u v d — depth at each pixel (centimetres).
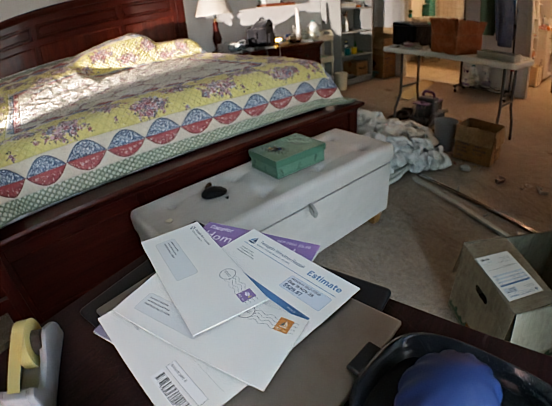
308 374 36.1
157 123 147.4
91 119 134.7
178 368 37.0
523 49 376.3
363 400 34.4
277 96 184.2
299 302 44.5
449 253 166.6
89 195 132.4
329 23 450.3
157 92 158.4
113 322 43.3
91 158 133.0
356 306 43.8
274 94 182.5
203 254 54.1
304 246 54.7
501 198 205.3
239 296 45.6
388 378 36.7
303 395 34.0
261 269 50.6
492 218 188.1
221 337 40.3
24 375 36.5
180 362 37.7
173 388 34.8
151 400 33.6
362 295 46.6
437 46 258.1
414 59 666.0
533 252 127.6
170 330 41.6
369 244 178.7
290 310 43.5
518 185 217.4
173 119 151.3
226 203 133.1
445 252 167.6
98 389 37.8
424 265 161.2
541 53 474.4
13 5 228.1
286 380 35.7
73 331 45.9
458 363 27.0
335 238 167.5
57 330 43.3
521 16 357.8
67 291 137.3
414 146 251.9
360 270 162.6
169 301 45.9
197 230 60.2
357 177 159.9
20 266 120.2
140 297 46.8
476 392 24.6
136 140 143.5
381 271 160.7
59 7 244.8
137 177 142.6
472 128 239.3
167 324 42.5
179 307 44.3
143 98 151.2
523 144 276.8
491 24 371.9
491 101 395.3
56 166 124.9
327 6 439.9
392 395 34.9
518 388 32.0
